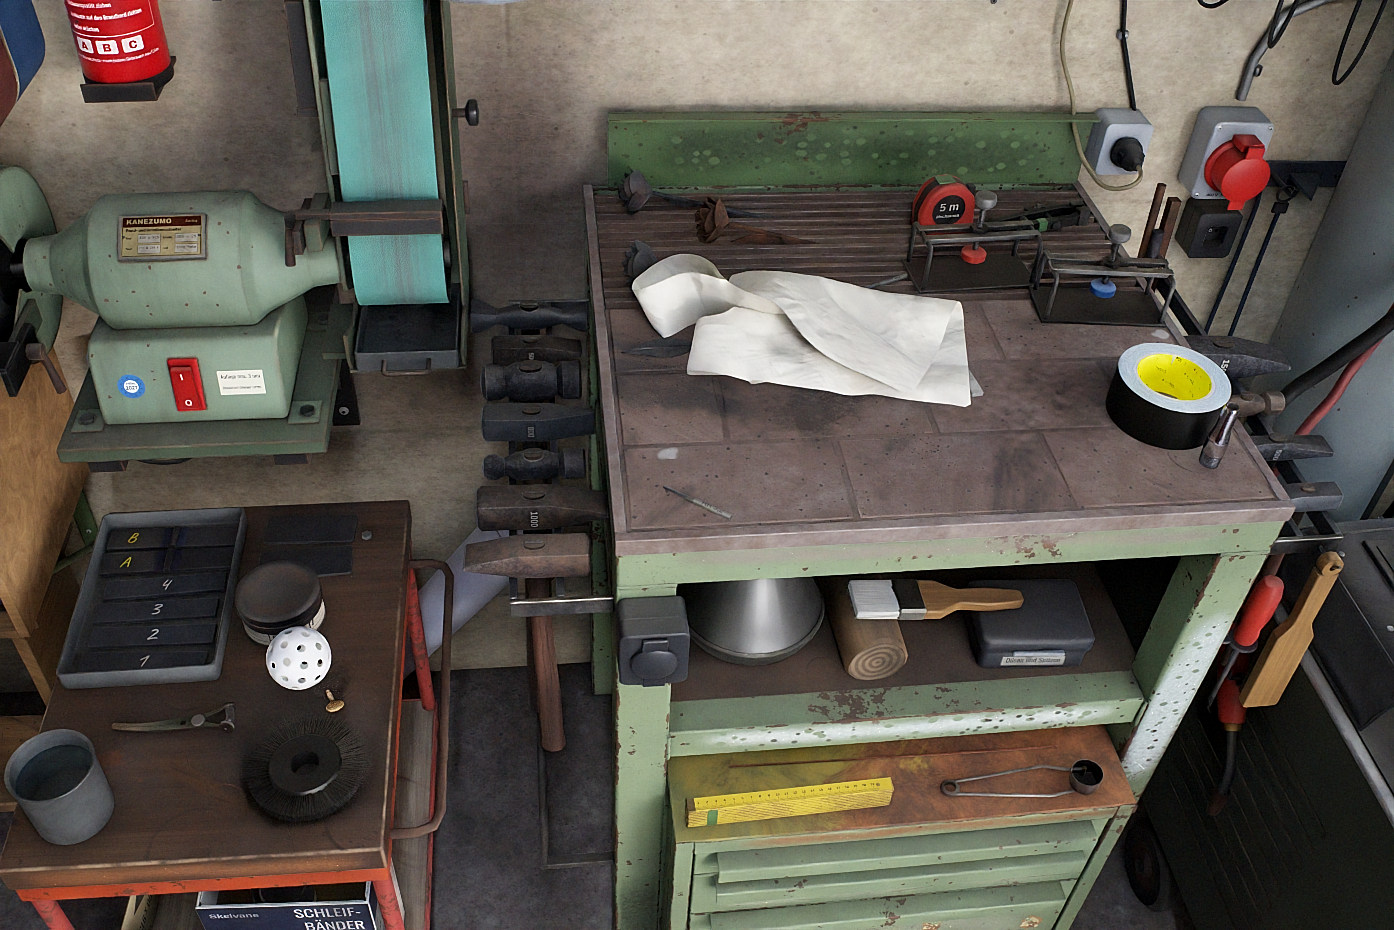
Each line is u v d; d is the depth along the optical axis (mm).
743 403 1276
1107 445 1256
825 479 1196
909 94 1576
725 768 1439
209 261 1304
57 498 1668
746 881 1422
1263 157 1644
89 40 1299
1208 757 1701
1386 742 1377
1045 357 1363
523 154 1570
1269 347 1482
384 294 1372
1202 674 1380
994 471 1218
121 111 1463
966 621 1476
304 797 1318
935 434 1257
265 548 1616
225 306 1333
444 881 1935
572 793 2068
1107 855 1510
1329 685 1439
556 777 2089
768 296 1291
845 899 1506
